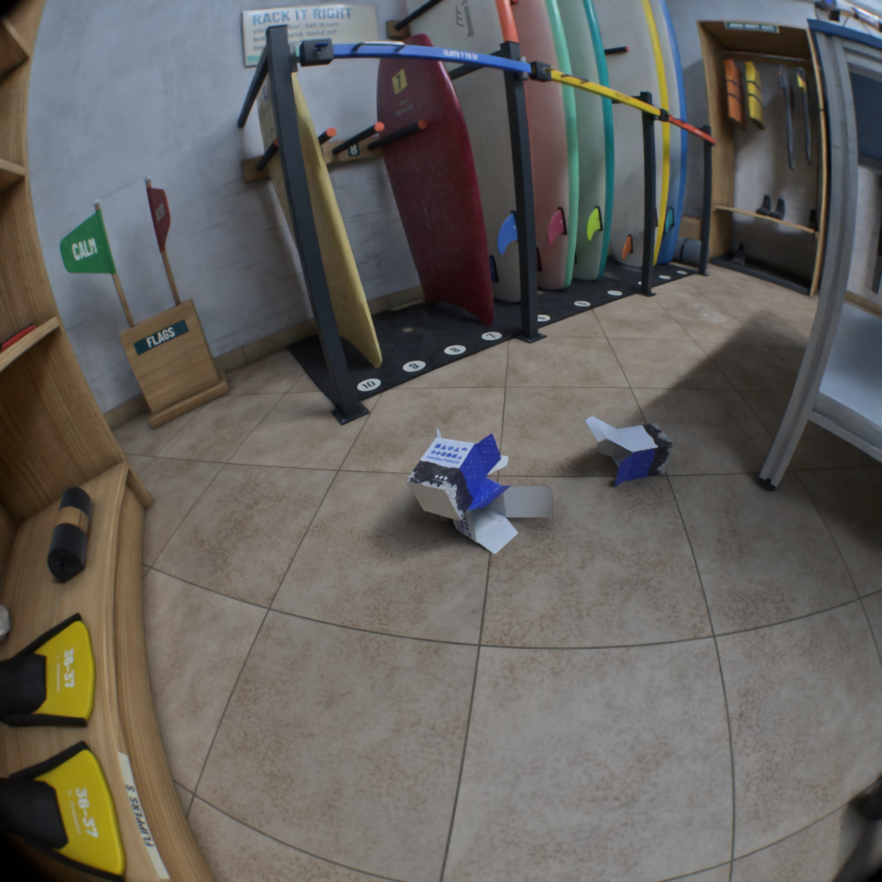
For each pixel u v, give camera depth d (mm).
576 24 864
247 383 1193
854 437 380
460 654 437
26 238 313
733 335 1150
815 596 372
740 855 124
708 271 1987
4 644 216
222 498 722
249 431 934
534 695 379
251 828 222
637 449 618
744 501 562
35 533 442
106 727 198
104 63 419
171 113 729
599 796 258
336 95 1044
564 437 780
